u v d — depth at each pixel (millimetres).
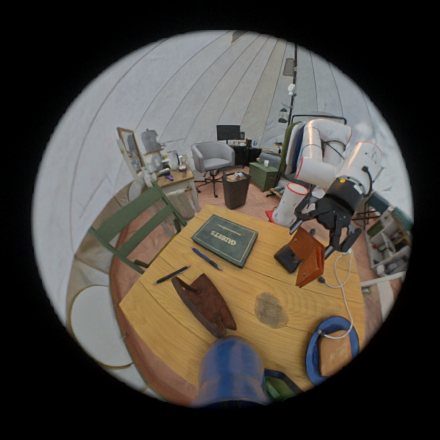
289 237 362
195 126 1839
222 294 245
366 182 90
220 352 102
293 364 91
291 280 249
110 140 435
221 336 86
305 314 173
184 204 787
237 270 293
